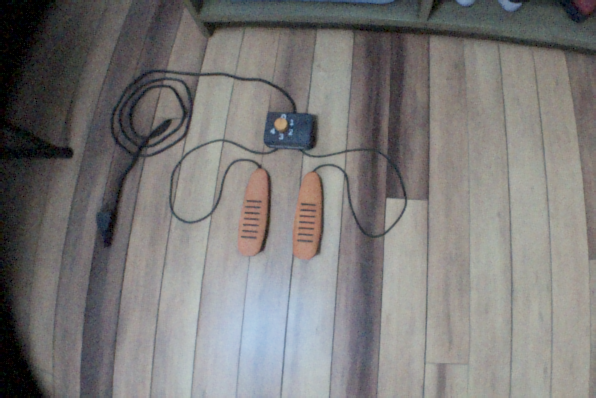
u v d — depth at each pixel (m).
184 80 0.649
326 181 0.602
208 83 0.647
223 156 0.613
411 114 0.630
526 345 0.539
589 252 0.573
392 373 0.532
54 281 0.560
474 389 0.525
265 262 0.571
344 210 0.590
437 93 0.640
